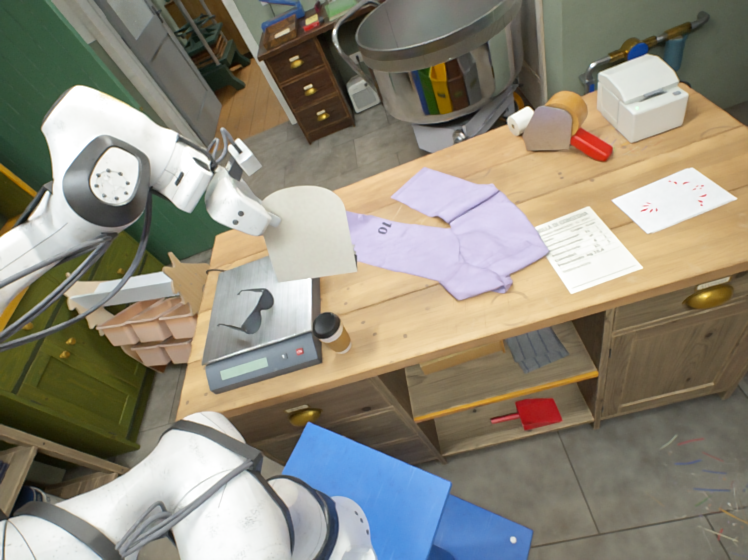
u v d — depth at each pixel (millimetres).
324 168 3136
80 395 1907
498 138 1256
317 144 3402
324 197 696
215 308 1123
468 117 2320
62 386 1841
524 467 1456
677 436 1356
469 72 1965
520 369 1204
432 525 710
